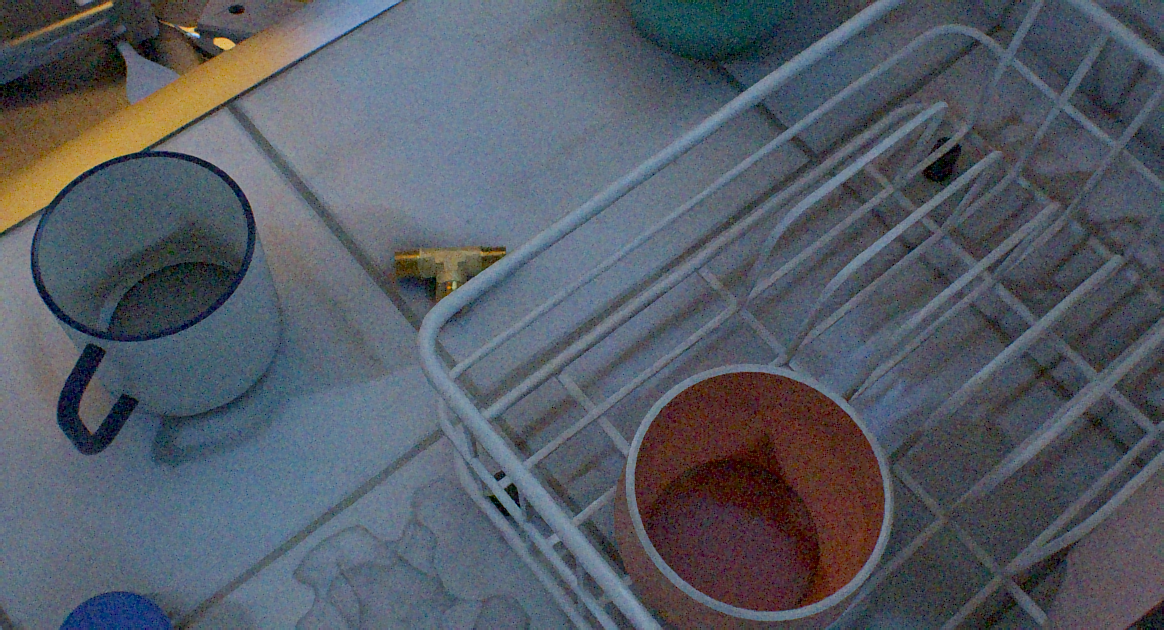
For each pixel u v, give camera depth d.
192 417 0.547
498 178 0.610
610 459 0.545
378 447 0.544
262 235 0.590
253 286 0.505
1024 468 0.550
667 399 0.460
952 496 0.543
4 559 0.516
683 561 0.501
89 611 0.471
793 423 0.498
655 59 0.646
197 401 0.532
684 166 0.617
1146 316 0.587
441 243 0.592
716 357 0.569
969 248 0.601
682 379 0.564
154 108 0.619
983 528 0.537
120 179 0.522
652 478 0.501
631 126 0.626
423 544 0.525
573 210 0.457
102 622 0.470
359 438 0.545
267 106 0.624
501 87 0.635
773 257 0.595
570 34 0.652
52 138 0.814
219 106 0.622
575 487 0.539
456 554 0.523
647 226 0.600
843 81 0.644
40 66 0.821
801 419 0.493
